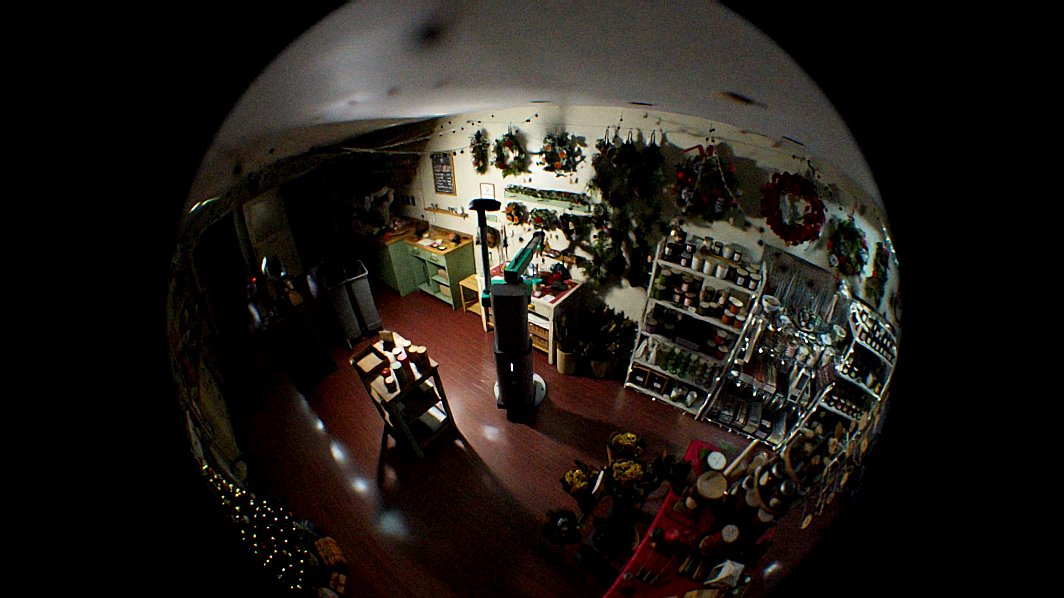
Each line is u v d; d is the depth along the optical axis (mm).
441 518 1858
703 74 425
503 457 2317
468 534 1769
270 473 1853
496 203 1852
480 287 3295
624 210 2190
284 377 2922
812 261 1582
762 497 888
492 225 3481
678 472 1334
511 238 3402
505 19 251
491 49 406
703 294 2030
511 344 2213
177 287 1696
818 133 446
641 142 2040
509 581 1478
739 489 1078
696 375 2412
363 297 3241
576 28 288
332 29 128
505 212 3121
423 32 104
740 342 2049
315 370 2842
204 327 2597
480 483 2121
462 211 3677
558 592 1402
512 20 256
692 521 1165
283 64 139
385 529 1719
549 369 3131
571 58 492
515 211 3059
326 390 2823
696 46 260
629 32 276
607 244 2551
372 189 4658
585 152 2369
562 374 3069
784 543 1239
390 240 3848
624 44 343
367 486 2003
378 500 1915
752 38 130
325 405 2655
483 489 2079
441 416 2505
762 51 155
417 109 1496
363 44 228
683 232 2041
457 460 2283
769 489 887
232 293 4896
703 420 2491
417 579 1419
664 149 1962
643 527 1760
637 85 781
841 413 1427
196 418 1150
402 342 2272
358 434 2417
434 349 3399
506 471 2212
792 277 1749
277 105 315
